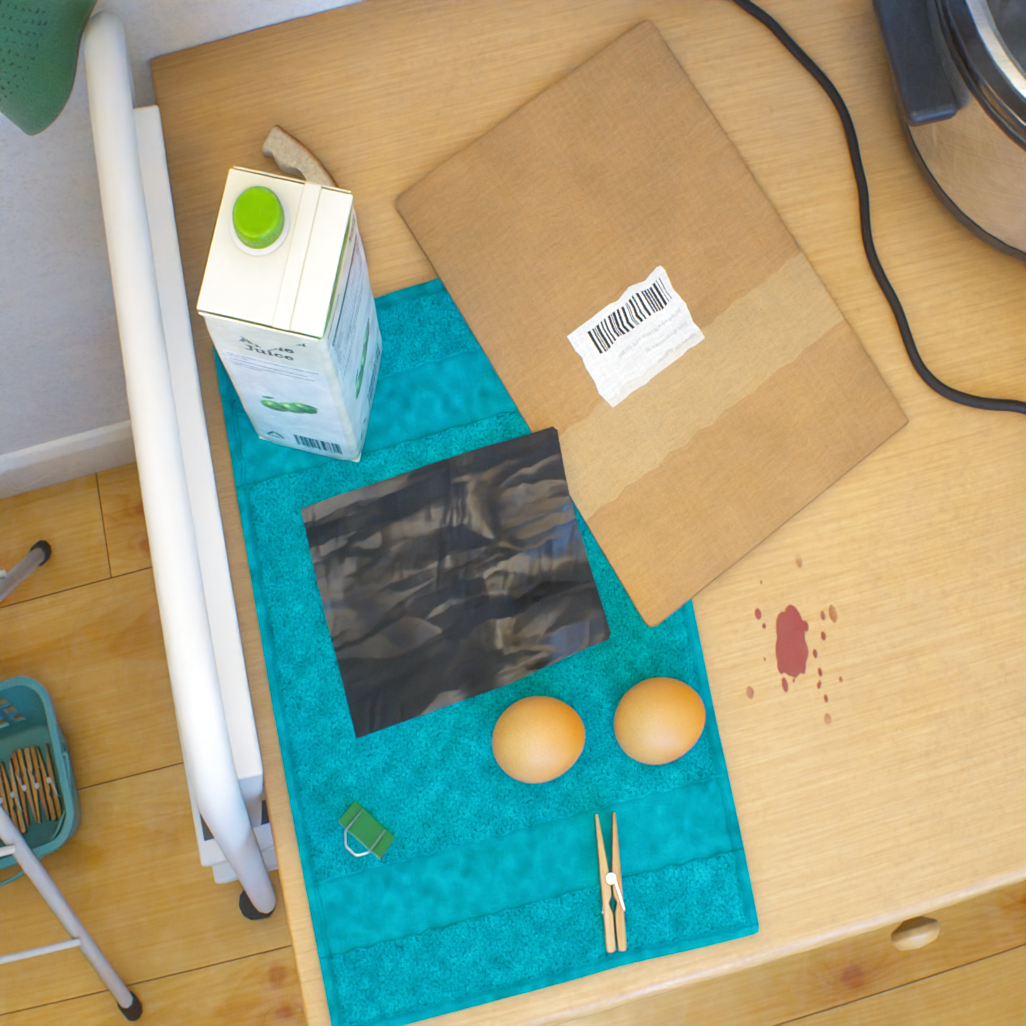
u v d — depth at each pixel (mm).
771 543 1040
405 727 1011
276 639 1021
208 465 972
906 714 1019
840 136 1095
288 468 1043
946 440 1054
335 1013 977
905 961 1719
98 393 1641
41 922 1720
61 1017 1700
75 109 1138
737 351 1060
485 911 990
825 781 1011
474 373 1056
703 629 1029
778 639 1027
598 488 1038
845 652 1027
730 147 1089
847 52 1108
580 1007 984
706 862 996
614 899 992
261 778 954
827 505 1045
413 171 1088
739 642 1027
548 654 1010
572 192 1079
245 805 968
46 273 1362
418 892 992
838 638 1028
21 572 1652
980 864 1001
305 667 1018
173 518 834
